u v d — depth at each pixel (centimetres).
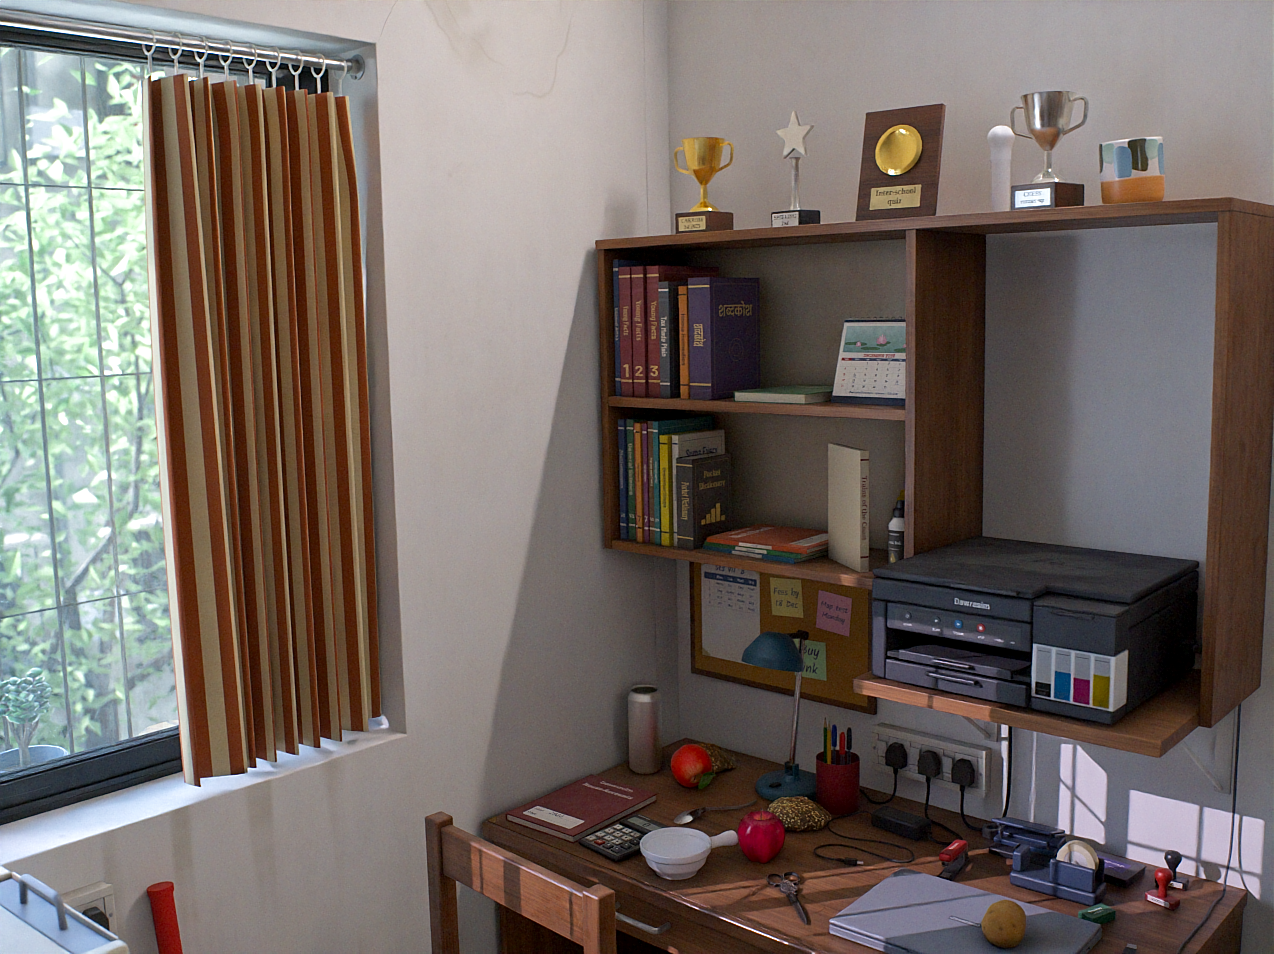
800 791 228.6
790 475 238.3
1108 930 177.8
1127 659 164.7
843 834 213.9
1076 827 207.1
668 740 263.8
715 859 205.3
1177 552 191.0
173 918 176.1
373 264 202.7
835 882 195.9
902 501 201.6
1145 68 186.0
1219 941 180.2
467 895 223.8
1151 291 189.3
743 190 239.4
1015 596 171.0
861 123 220.3
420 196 205.1
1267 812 185.6
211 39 189.5
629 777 242.6
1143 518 194.0
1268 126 175.3
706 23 240.9
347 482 200.7
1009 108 201.4
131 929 175.4
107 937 132.8
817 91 225.7
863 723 234.1
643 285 229.8
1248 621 176.6
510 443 224.1
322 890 200.0
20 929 133.4
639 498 236.0
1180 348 187.3
